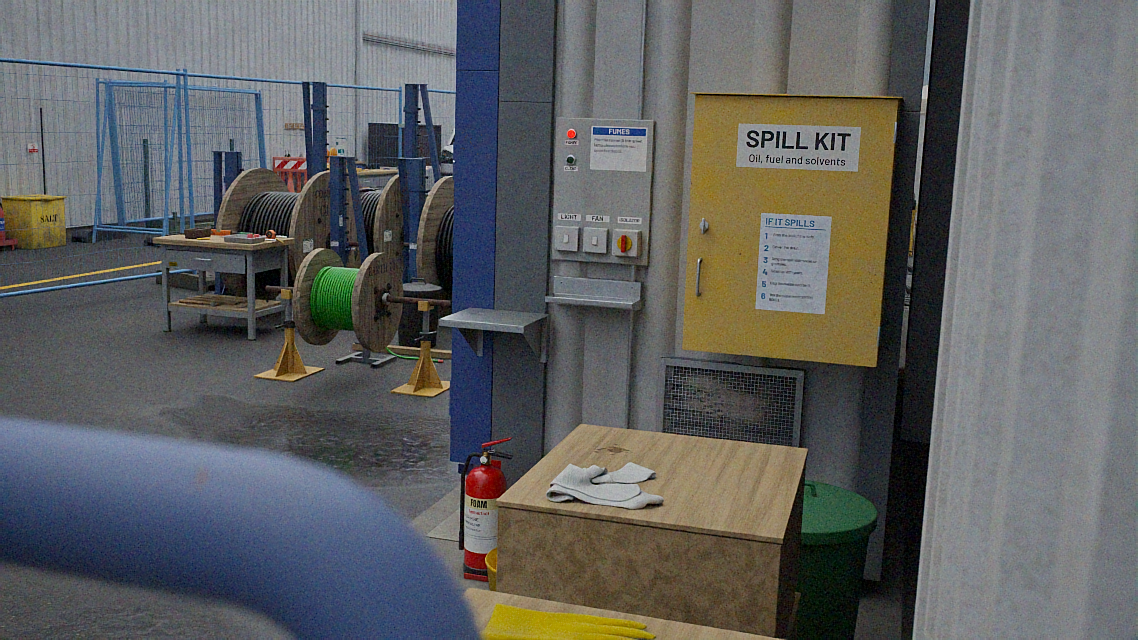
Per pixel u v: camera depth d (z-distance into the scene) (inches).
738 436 152.48
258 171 356.92
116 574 9.13
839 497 122.52
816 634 117.35
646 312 153.92
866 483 147.50
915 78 137.99
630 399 155.74
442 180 339.01
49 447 9.48
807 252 132.03
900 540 174.41
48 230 511.92
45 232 510.24
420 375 260.66
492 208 157.57
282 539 8.56
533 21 151.72
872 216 129.16
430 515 178.80
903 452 223.30
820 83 142.76
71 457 9.34
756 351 135.72
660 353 153.54
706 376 153.46
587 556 85.49
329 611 8.46
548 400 160.97
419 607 8.56
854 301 131.25
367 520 8.80
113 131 561.14
